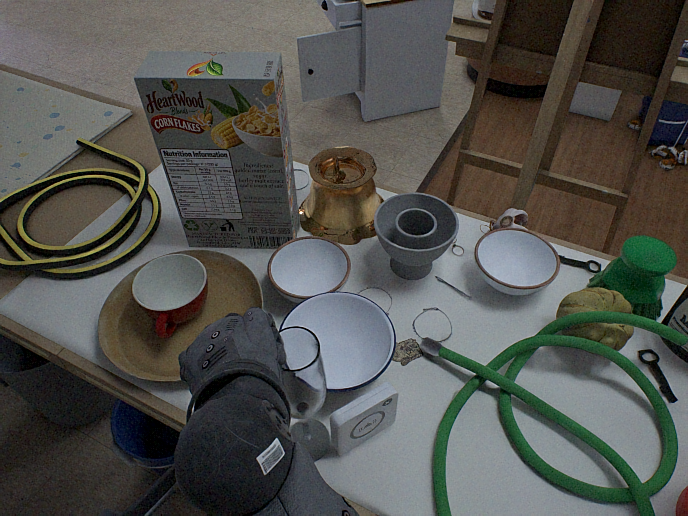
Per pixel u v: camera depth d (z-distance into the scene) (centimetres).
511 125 263.2
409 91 263.1
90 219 98.6
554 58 134.9
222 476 26.6
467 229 94.7
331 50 242.5
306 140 258.7
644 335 79.3
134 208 96.1
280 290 79.3
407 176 239.0
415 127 263.9
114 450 132.9
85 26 345.8
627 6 117.8
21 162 109.2
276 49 320.3
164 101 72.2
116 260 89.6
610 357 71.1
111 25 346.1
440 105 276.4
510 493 64.7
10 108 123.0
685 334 73.4
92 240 92.4
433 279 87.3
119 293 84.1
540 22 129.7
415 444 69.0
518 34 134.9
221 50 320.9
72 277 88.2
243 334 42.4
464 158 173.0
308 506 28.0
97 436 161.1
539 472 65.7
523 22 131.7
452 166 243.0
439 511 62.3
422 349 77.3
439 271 88.4
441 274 87.9
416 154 249.5
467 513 63.3
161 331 74.1
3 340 153.7
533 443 68.8
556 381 74.5
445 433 68.3
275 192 82.9
